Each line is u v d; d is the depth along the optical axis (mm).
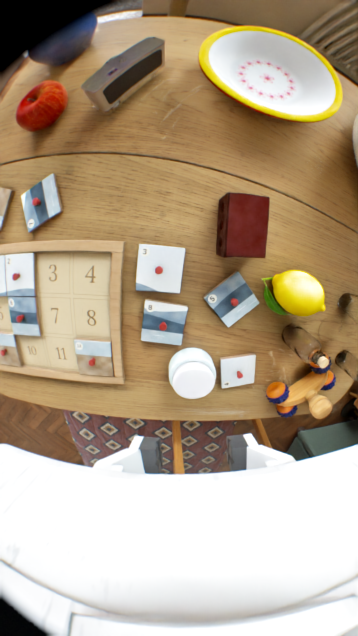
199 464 1645
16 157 91
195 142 191
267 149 220
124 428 1230
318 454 1543
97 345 253
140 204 209
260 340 353
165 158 192
